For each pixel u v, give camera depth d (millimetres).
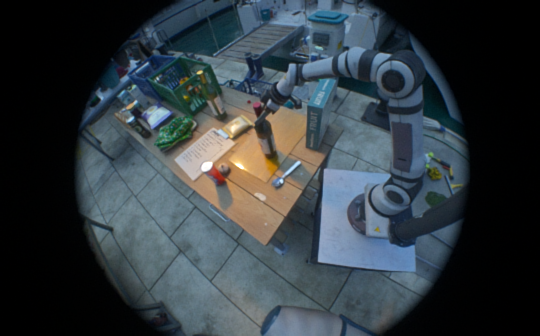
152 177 2020
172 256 1516
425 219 338
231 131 946
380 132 1853
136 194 1932
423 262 1182
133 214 1801
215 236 1559
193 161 922
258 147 904
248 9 3907
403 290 1121
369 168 1662
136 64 2119
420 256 1209
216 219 1639
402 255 588
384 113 1828
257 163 855
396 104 286
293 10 4304
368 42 3069
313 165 808
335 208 719
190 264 1461
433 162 1575
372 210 517
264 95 541
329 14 1383
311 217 1518
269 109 561
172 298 1330
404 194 394
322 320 682
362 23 2835
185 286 1371
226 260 1446
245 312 1225
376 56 268
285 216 710
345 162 1735
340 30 1436
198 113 1129
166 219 1714
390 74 249
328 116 816
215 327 1188
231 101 1136
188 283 1381
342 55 313
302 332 632
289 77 454
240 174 841
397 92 262
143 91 1436
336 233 670
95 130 2878
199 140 994
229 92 1192
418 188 396
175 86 1315
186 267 1452
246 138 952
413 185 374
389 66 244
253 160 868
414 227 378
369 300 1139
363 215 614
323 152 833
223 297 1297
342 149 1817
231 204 770
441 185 1449
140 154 2267
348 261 613
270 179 803
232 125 957
